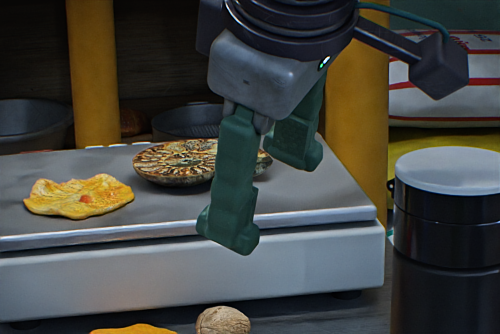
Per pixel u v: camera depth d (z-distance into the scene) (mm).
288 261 952
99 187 986
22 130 2645
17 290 922
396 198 676
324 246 952
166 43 2883
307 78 637
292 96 628
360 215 952
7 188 1002
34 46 2829
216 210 695
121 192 978
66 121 2472
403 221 671
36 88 2870
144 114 2666
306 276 960
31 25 2807
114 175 1025
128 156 1068
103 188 985
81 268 924
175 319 963
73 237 917
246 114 650
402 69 2562
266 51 620
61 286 927
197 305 985
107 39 2097
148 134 2666
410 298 682
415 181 654
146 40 2871
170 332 932
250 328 914
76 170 1038
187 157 1011
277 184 998
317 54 622
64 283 926
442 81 636
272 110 632
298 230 952
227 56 623
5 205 967
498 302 676
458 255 658
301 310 974
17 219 939
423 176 658
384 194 1605
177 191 987
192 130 2663
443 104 2586
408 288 681
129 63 2887
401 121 2608
